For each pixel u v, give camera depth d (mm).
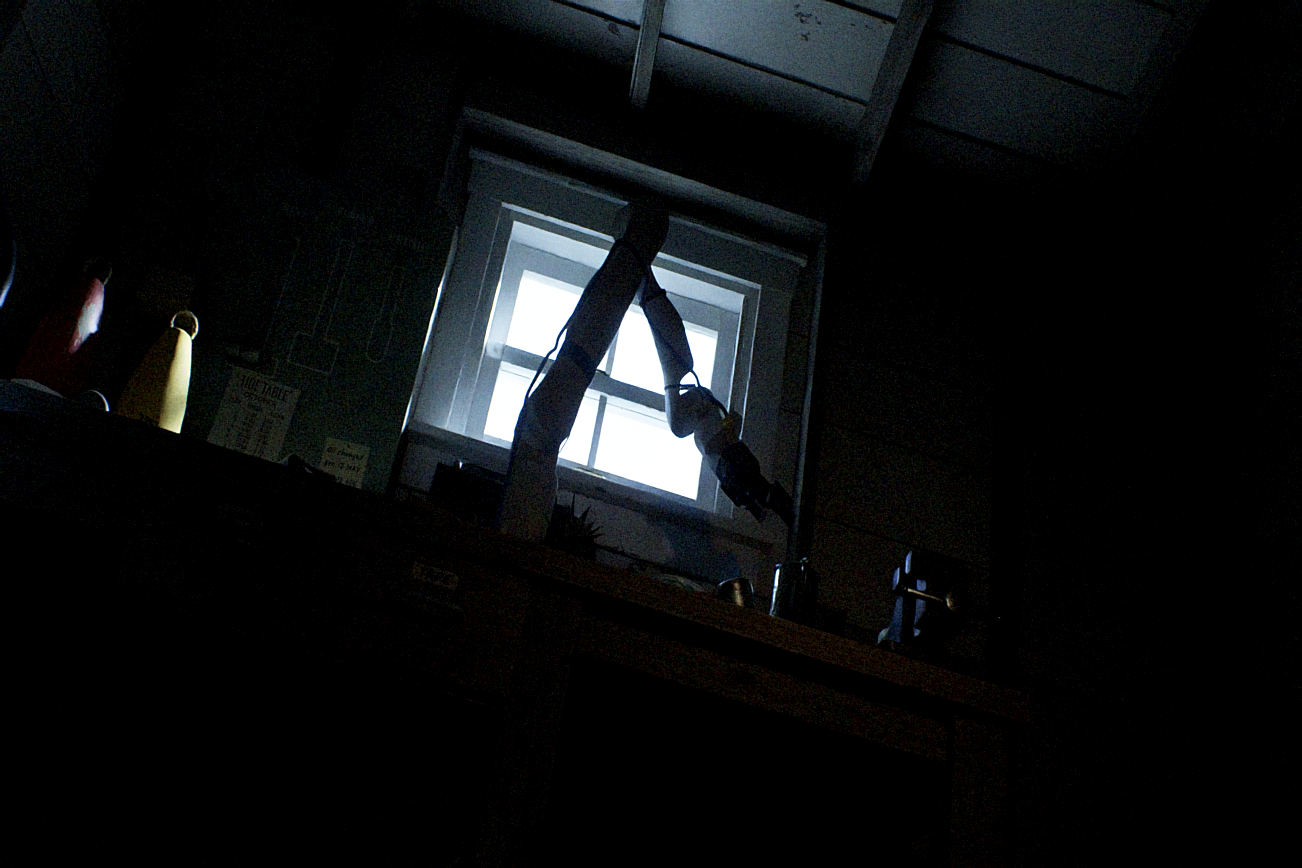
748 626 1635
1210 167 2703
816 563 2482
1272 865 2281
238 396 2291
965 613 1623
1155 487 2705
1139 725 2463
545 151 2739
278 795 2082
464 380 2513
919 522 2563
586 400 2637
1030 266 2897
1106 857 2339
